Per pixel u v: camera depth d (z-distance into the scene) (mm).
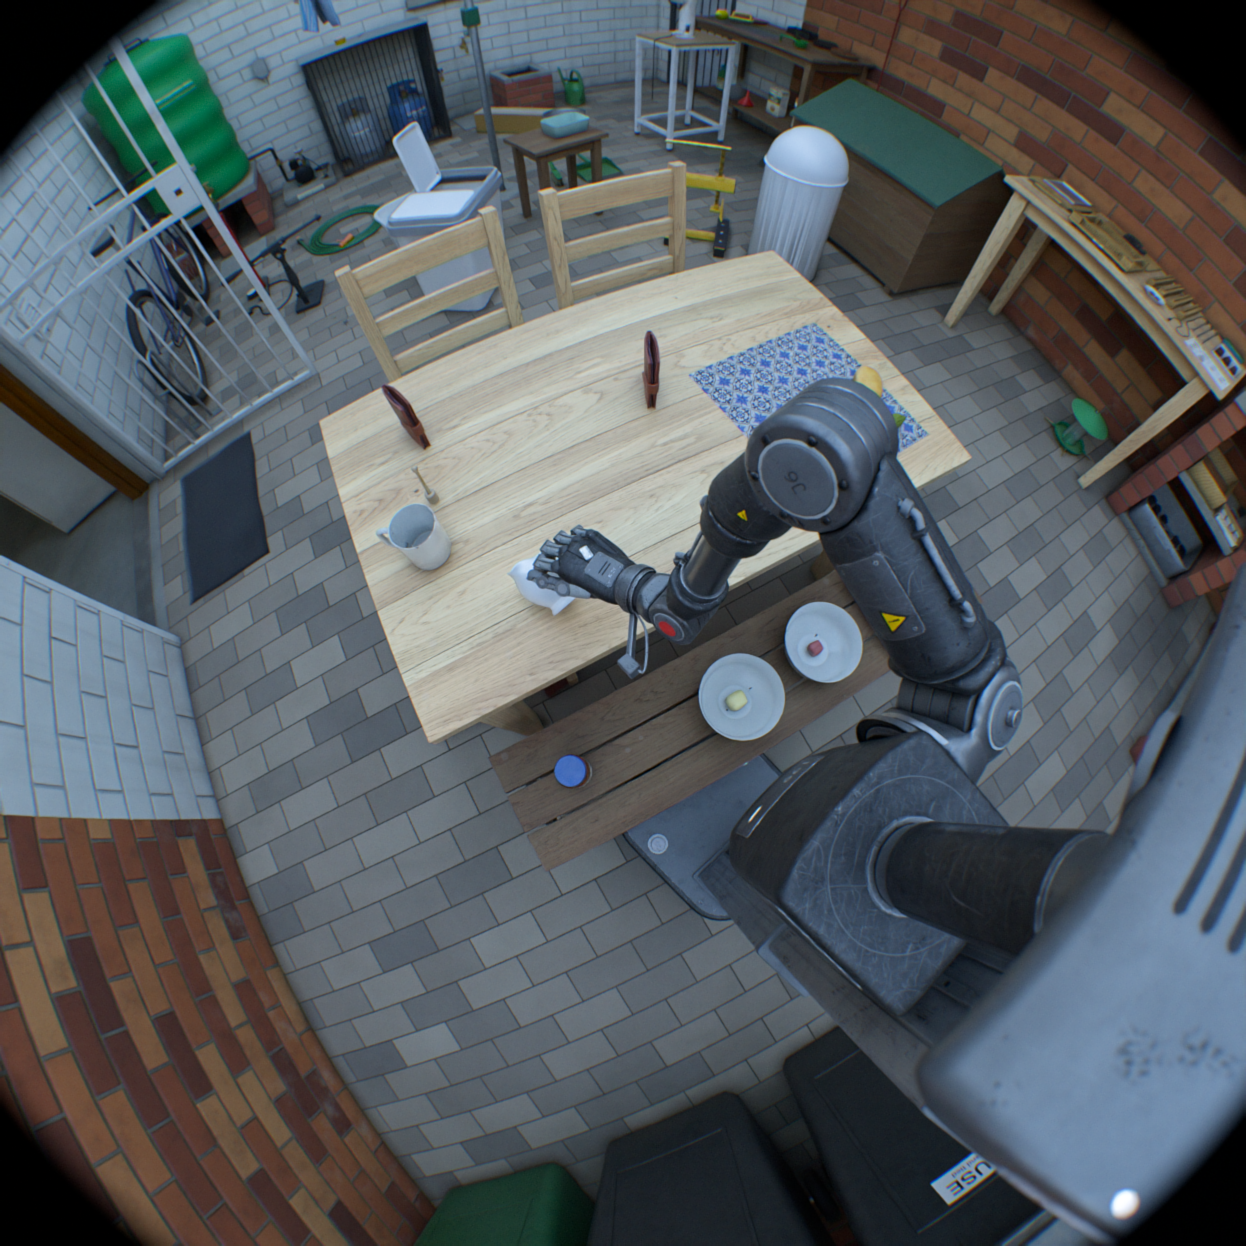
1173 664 1535
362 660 1545
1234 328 983
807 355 1000
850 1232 814
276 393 1819
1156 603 1616
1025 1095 55
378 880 1352
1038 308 1872
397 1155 1065
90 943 656
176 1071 660
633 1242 642
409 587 845
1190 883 63
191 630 1571
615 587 646
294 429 1820
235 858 1347
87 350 1281
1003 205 1584
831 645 1078
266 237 2339
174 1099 597
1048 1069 57
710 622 1582
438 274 1781
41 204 888
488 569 854
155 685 1325
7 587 777
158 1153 461
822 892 296
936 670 346
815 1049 1152
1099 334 1634
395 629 824
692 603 548
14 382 933
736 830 482
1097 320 1602
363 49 1729
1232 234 777
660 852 1163
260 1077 874
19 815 625
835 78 1890
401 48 2038
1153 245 1124
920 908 236
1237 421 993
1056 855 154
